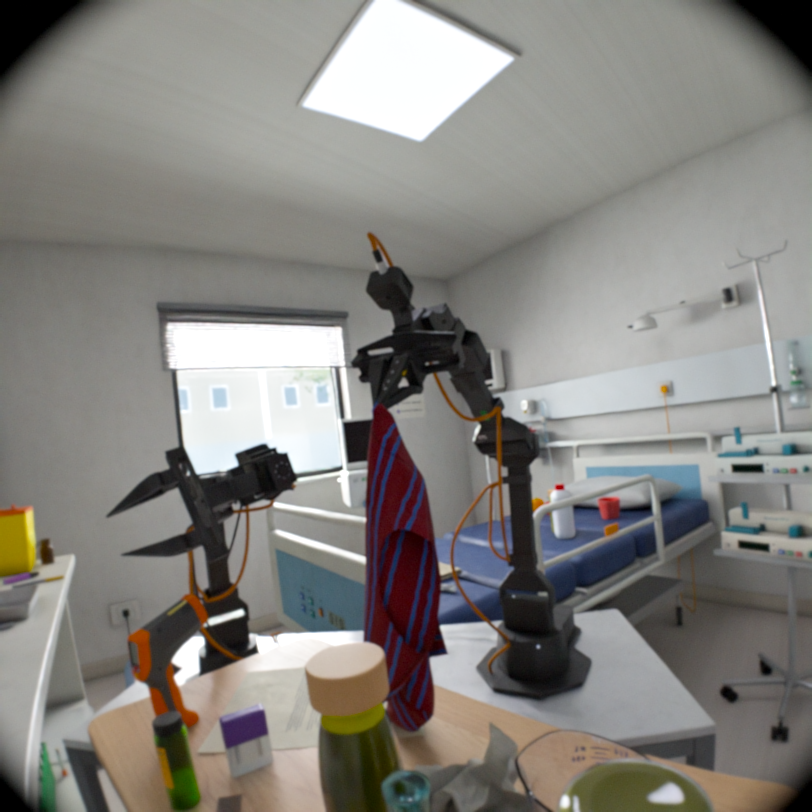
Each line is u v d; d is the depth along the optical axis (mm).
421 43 1519
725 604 2524
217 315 3080
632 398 2870
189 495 562
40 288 2483
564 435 3395
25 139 1625
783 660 1838
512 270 3655
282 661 766
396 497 486
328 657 344
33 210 2155
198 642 1155
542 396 3441
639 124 2122
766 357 2228
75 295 2593
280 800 435
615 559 1819
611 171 2581
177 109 1689
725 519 2521
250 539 3084
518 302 3636
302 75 1626
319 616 1531
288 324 3330
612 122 2101
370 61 1582
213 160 2071
